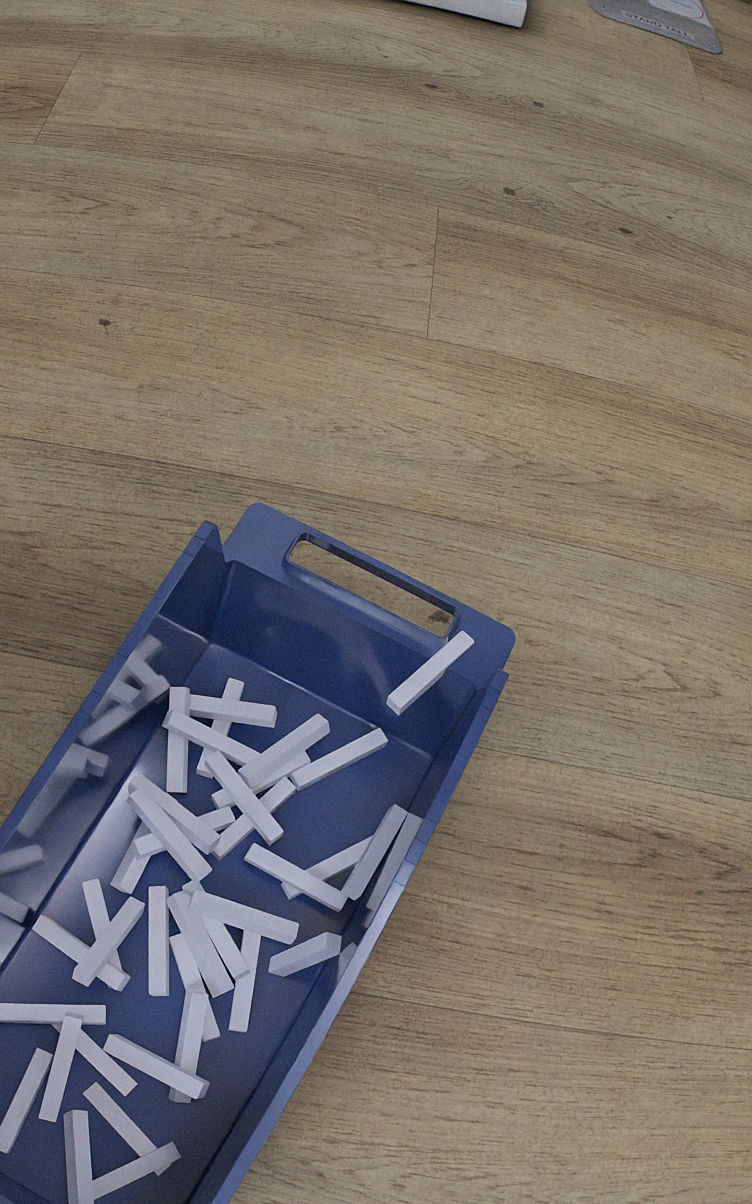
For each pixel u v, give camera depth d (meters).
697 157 1.132
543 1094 0.695
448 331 0.984
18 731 0.814
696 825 0.777
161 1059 0.685
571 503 0.901
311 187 1.072
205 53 1.185
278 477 0.910
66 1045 0.683
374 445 0.925
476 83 1.172
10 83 1.159
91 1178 0.653
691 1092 0.689
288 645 0.790
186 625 0.739
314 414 0.939
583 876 0.762
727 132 1.165
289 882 0.731
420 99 1.150
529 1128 0.685
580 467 0.918
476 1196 0.665
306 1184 0.673
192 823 0.738
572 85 1.183
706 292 1.023
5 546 0.882
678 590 0.865
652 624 0.851
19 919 0.709
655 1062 0.700
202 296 1.001
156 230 1.041
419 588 0.737
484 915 0.751
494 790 0.792
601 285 1.019
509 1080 0.700
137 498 0.901
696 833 0.774
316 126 1.120
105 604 0.859
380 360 0.967
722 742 0.806
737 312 1.012
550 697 0.824
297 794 0.779
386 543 0.883
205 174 1.080
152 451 0.922
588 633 0.848
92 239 1.036
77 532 0.887
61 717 0.818
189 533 0.887
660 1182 0.661
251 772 0.760
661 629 0.849
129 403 0.944
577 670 0.833
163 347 0.973
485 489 0.907
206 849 0.732
